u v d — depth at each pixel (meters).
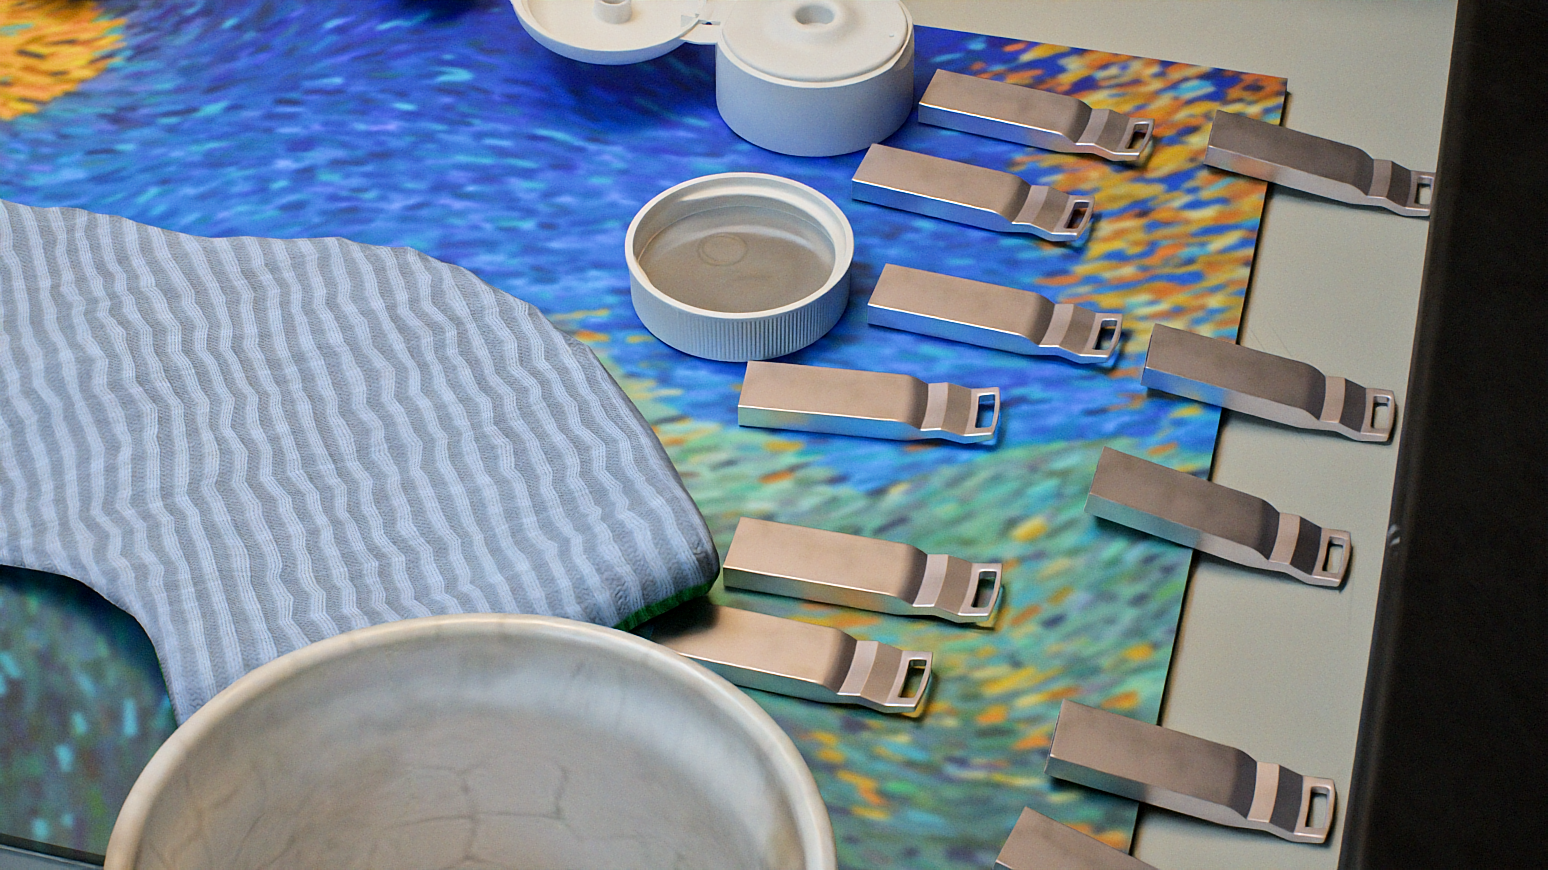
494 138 0.576
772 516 0.501
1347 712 0.472
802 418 0.513
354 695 0.368
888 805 0.455
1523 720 0.354
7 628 0.484
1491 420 0.388
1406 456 0.379
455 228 0.556
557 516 0.486
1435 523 0.371
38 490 0.499
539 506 0.489
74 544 0.486
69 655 0.479
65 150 0.575
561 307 0.540
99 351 0.519
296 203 0.562
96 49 0.599
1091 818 0.453
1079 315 0.531
